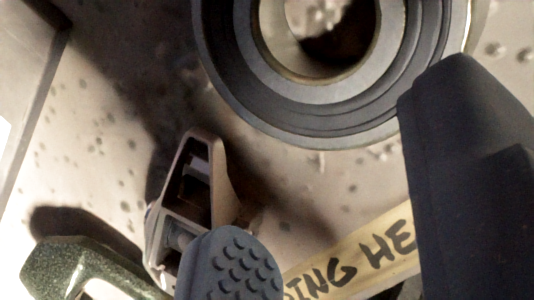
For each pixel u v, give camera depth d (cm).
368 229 19.3
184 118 21.5
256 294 11.8
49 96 24.9
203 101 20.6
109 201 26.0
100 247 25.6
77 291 26.6
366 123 15.7
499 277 5.9
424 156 7.8
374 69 14.9
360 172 18.6
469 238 6.4
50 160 26.9
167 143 22.5
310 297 22.1
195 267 11.6
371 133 15.7
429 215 7.2
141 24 20.6
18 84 24.2
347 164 18.7
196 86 20.5
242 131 20.3
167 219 20.9
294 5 17.2
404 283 87.2
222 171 19.5
